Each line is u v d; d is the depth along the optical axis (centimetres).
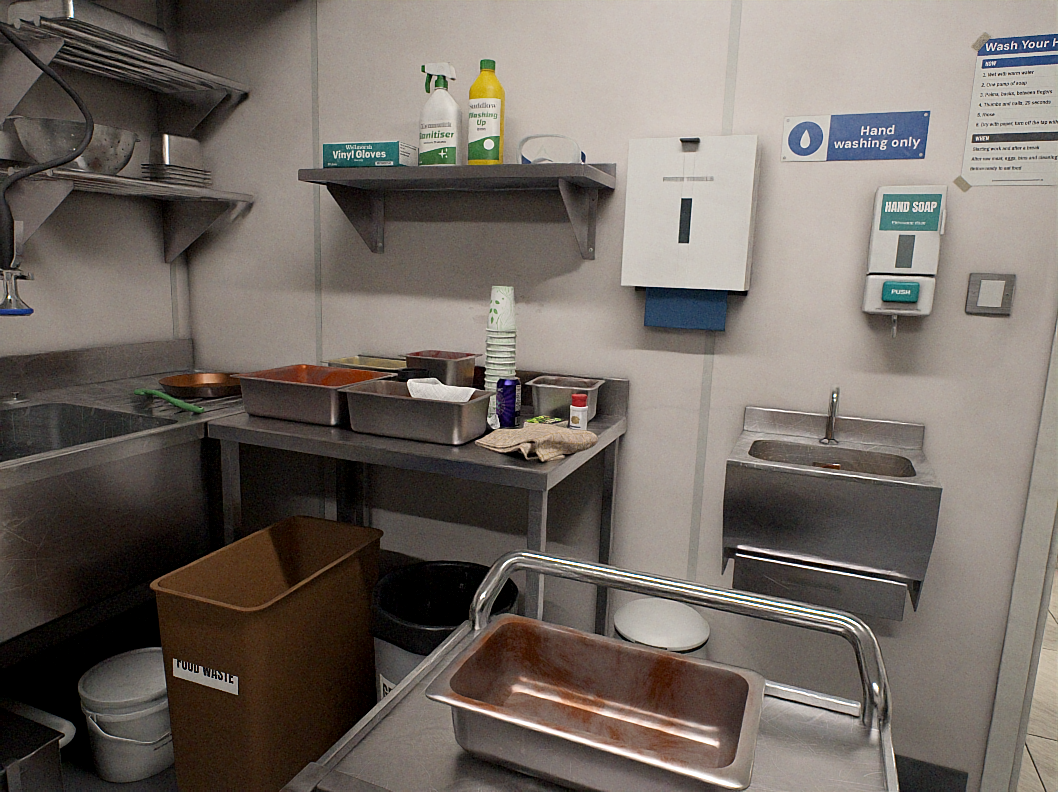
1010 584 161.5
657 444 188.3
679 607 182.1
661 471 189.0
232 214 231.6
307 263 223.1
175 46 229.6
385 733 63.7
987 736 168.0
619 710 67.6
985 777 168.2
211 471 252.3
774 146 166.8
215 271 238.0
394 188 205.9
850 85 159.0
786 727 66.6
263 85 219.5
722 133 170.7
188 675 144.2
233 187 229.8
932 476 141.6
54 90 195.9
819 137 162.8
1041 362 153.0
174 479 162.0
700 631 173.3
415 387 168.0
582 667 69.3
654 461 189.3
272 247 227.4
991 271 154.0
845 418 168.3
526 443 141.7
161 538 160.3
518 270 196.2
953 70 151.3
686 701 65.5
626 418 189.0
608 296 187.5
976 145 151.6
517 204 193.4
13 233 149.6
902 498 137.4
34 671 206.4
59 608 139.6
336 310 221.5
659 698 66.5
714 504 184.8
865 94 158.2
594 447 163.5
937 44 151.7
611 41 177.6
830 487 142.1
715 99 170.3
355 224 201.6
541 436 141.7
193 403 187.3
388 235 210.4
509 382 167.7
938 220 146.5
